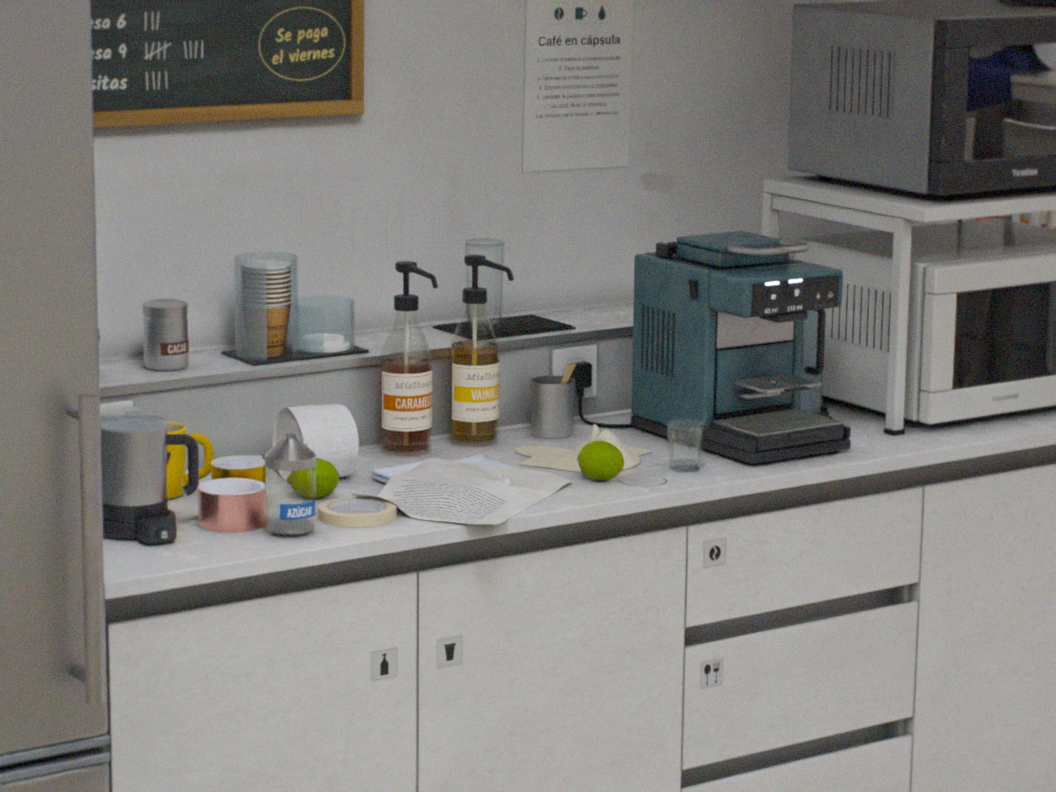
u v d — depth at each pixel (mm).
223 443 3793
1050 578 4179
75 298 3041
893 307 4016
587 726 3705
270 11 3886
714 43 4371
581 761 3711
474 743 3599
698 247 3932
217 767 3376
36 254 3004
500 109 4158
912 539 3993
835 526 3900
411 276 4122
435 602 3520
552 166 4232
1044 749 4244
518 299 4244
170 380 3721
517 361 4056
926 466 4052
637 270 4012
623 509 3645
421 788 3563
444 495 3591
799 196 4174
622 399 4184
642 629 3729
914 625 4029
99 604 3069
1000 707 4168
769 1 4419
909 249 3996
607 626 3692
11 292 2995
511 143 4181
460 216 4152
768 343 4024
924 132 3975
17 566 3062
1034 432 4082
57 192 3004
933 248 4186
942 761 4117
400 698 3517
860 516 3924
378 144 4044
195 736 3349
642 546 3701
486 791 3626
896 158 4033
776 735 3910
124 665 3273
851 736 4065
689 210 4405
